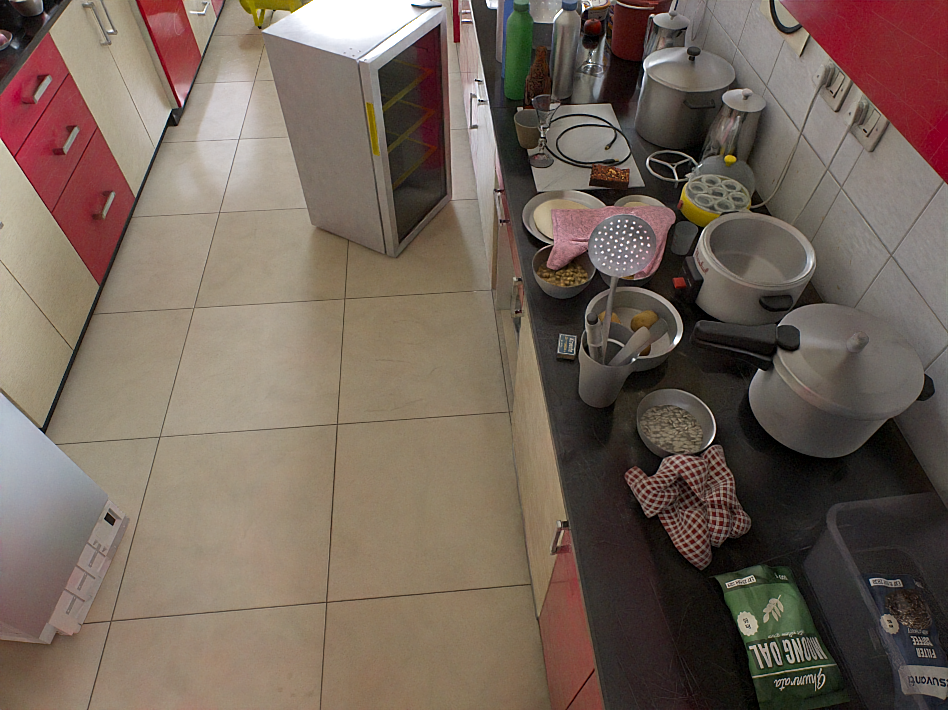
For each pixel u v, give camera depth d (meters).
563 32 1.678
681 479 1.055
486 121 2.139
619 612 0.923
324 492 1.975
